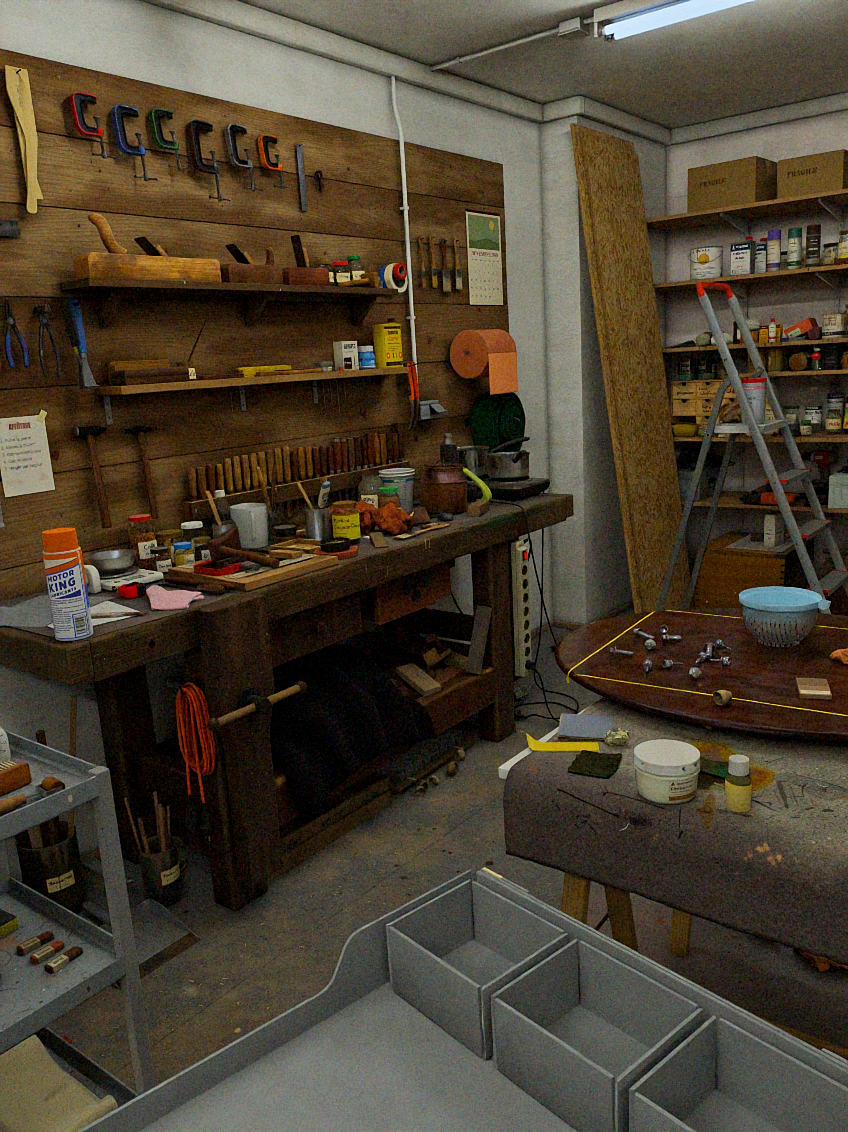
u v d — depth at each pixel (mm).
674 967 2197
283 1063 647
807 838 1294
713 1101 588
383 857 2765
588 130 4363
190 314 2914
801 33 3571
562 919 699
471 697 3355
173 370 2740
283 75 3146
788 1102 555
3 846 1838
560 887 2554
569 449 4709
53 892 2509
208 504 2982
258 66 3058
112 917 1573
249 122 3025
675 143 5026
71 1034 2095
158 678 2978
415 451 3880
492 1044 639
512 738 3568
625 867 1433
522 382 4525
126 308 2732
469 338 3878
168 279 2684
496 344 3891
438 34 3338
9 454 2491
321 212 3320
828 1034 1956
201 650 2310
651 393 4757
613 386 4470
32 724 2646
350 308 3485
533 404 4625
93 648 2076
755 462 5161
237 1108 610
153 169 2759
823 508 4560
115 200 2670
